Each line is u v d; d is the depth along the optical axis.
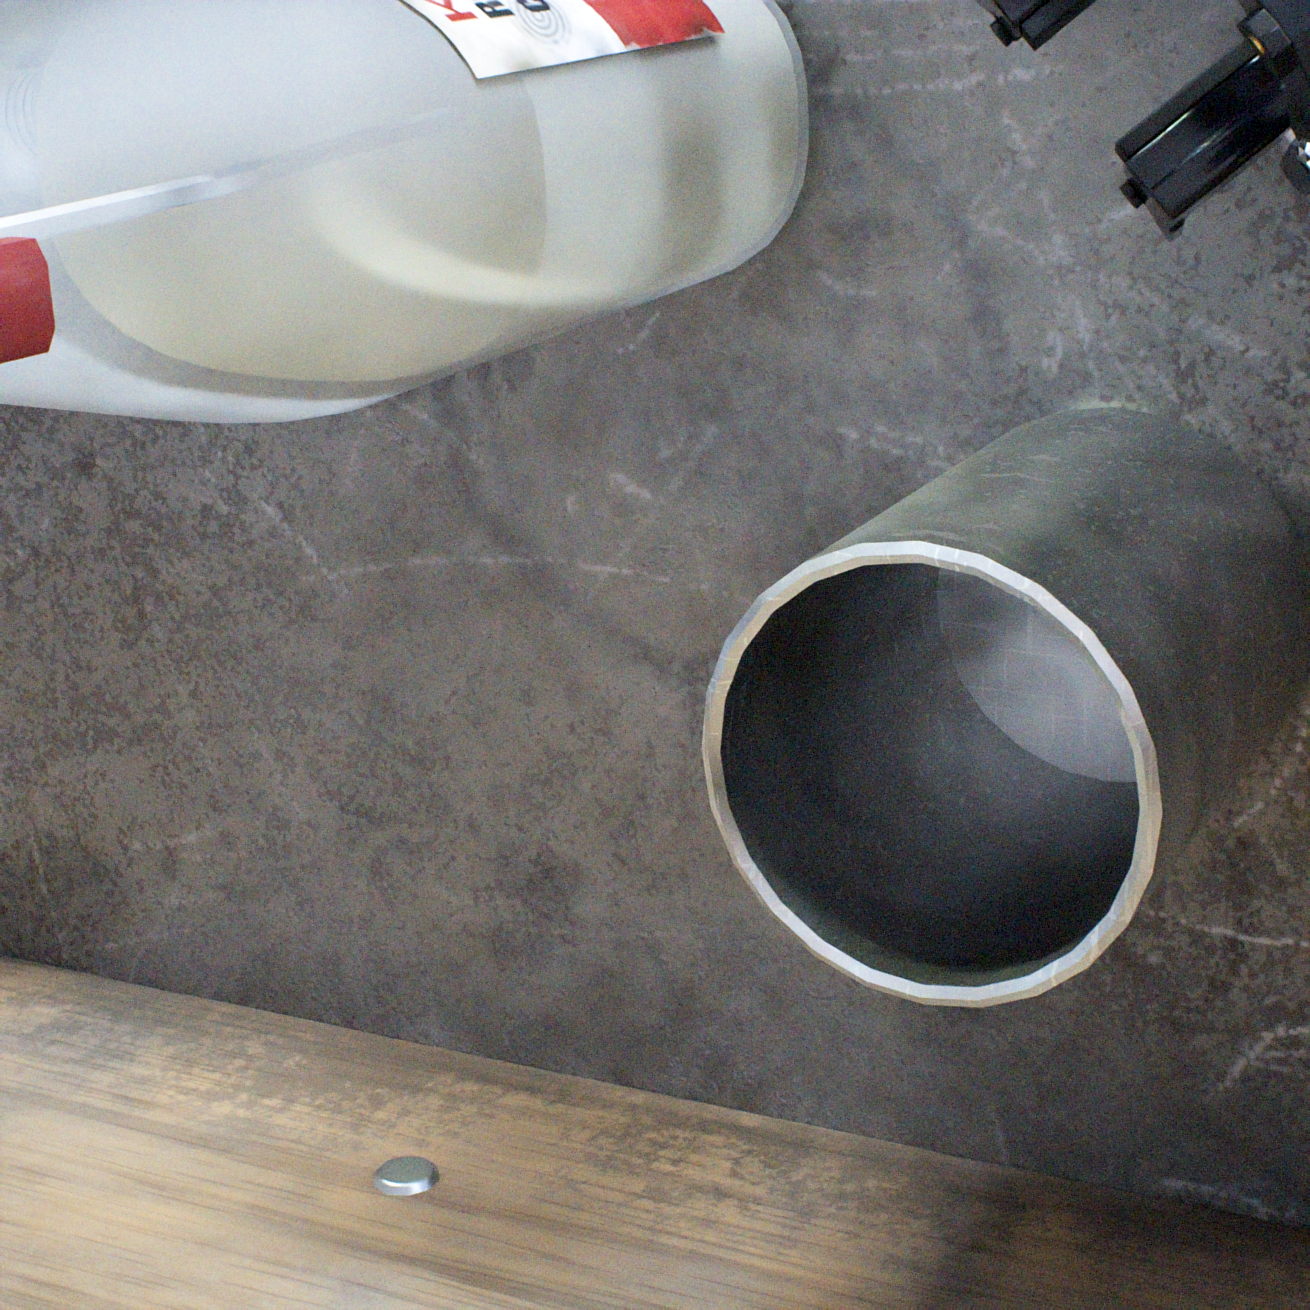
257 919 0.526
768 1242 0.433
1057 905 0.368
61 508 0.518
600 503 0.456
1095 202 0.397
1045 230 0.402
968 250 0.409
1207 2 0.379
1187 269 0.393
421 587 0.481
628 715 0.467
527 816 0.485
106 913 0.546
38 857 0.551
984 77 0.399
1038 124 0.397
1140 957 0.432
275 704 0.506
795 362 0.429
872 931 0.360
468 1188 0.455
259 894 0.524
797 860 0.364
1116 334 0.401
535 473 0.461
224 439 0.492
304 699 0.502
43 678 0.534
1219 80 0.358
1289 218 0.383
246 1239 0.441
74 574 0.522
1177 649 0.338
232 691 0.511
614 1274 0.425
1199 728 0.339
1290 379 0.390
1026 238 0.404
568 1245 0.435
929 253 0.412
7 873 0.557
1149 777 0.322
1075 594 0.326
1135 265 0.397
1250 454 0.397
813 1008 0.467
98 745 0.533
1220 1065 0.431
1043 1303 0.411
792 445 0.434
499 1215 0.445
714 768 0.353
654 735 0.465
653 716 0.464
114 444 0.506
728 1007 0.476
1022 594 0.323
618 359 0.446
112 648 0.523
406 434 0.472
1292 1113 0.427
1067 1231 0.432
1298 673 0.393
